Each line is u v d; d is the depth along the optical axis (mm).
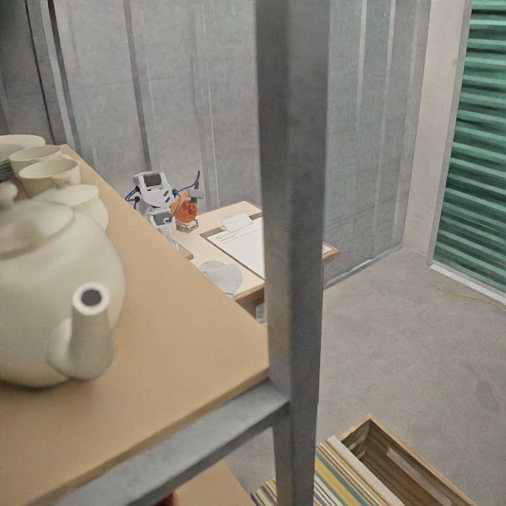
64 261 253
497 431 1212
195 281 412
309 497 383
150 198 801
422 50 1809
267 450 1169
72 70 914
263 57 202
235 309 372
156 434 254
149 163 1134
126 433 251
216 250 1049
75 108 949
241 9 1162
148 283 408
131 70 1018
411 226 2210
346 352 1548
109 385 287
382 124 1794
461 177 1830
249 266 975
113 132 1044
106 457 234
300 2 181
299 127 207
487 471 1091
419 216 2147
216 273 923
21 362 241
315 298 268
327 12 193
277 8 183
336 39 1431
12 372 245
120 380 292
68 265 254
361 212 1919
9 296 228
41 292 239
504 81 1550
